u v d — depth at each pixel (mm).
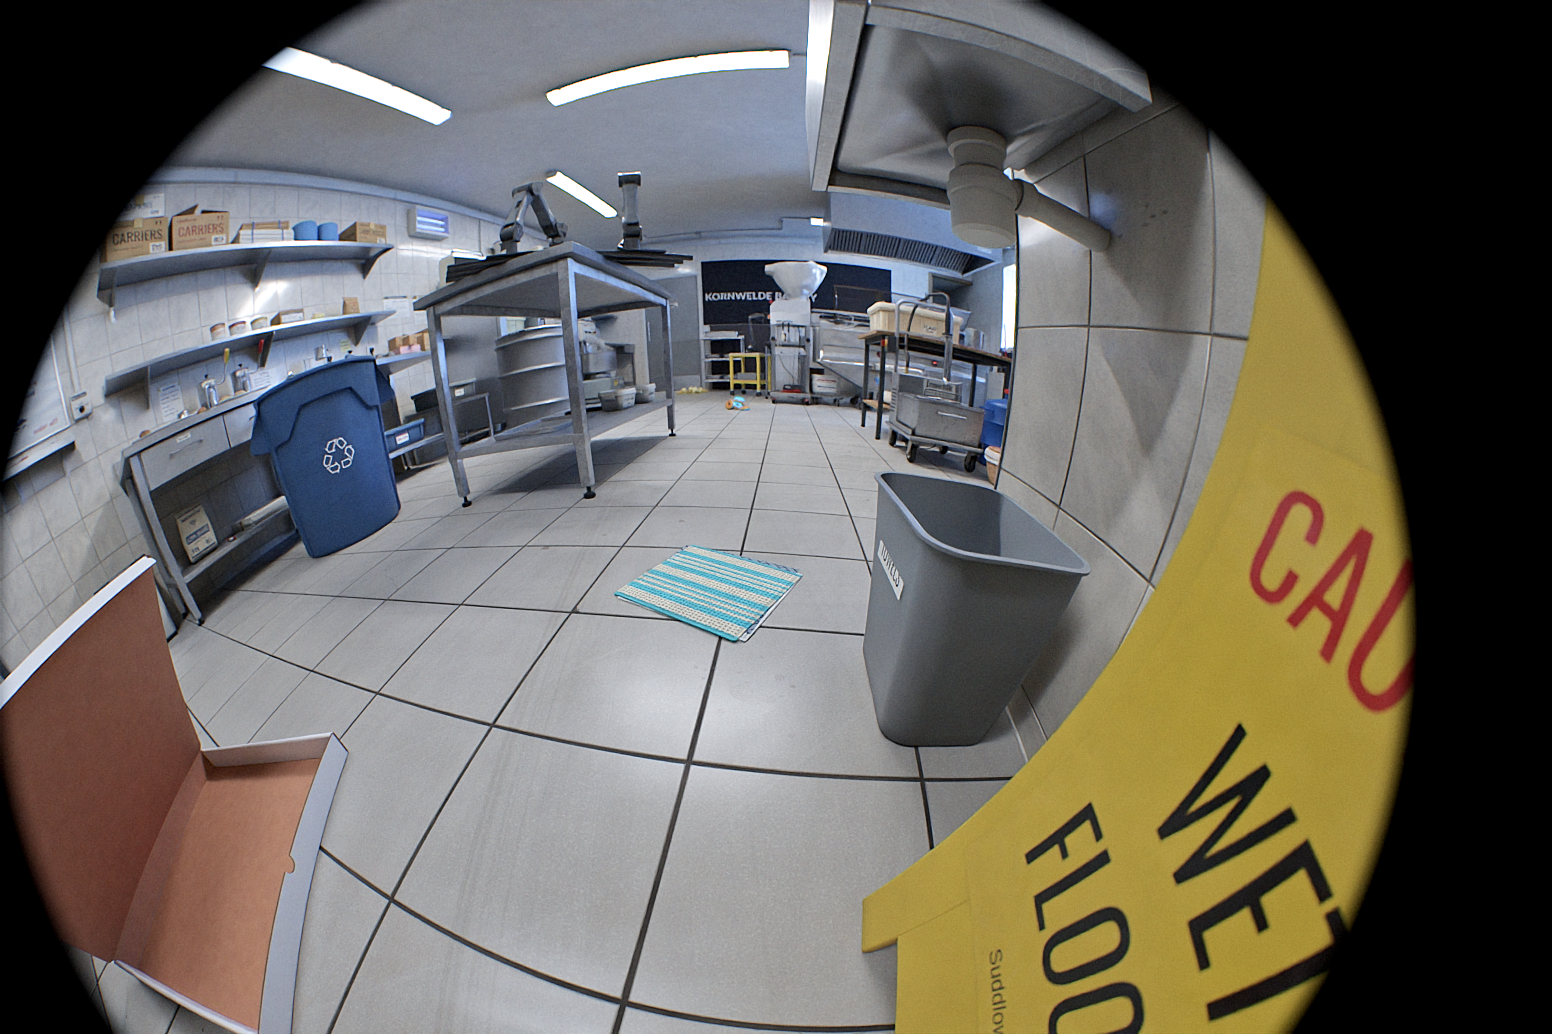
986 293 3677
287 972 187
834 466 1660
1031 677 466
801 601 791
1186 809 70
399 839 388
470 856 385
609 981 286
